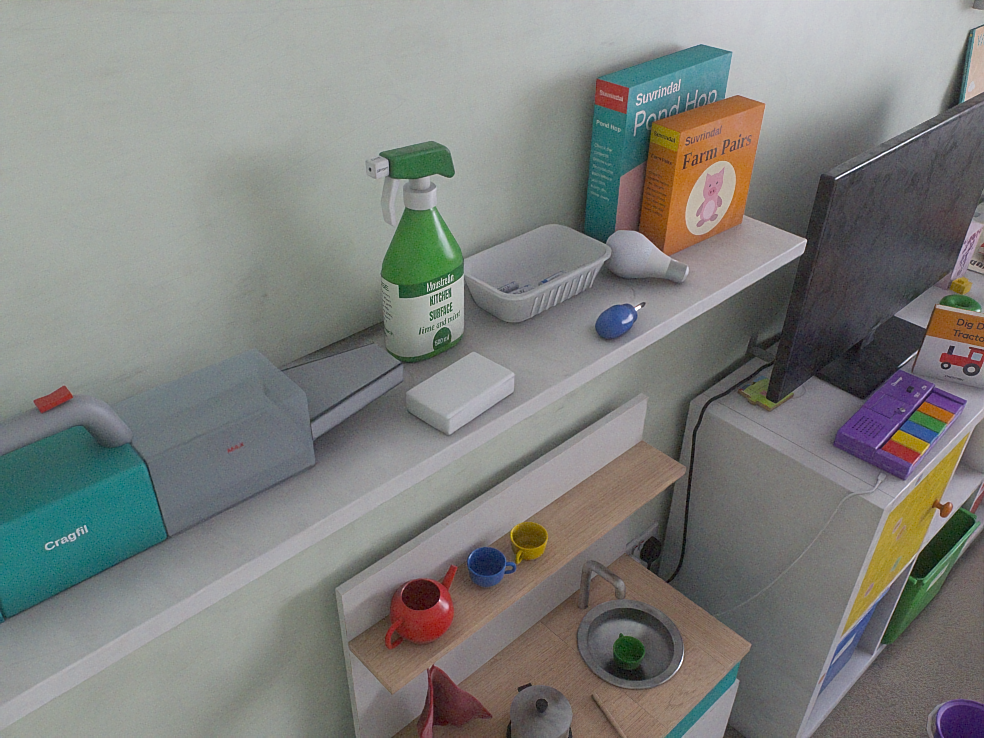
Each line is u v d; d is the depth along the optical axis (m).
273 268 0.854
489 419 0.848
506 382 0.865
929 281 1.838
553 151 1.070
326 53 0.790
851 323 1.608
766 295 1.702
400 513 1.179
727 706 1.577
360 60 0.819
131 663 0.955
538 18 0.954
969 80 1.886
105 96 0.673
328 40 0.786
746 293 1.635
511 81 0.968
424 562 1.195
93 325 0.749
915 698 1.984
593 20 1.016
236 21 0.719
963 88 1.881
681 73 1.064
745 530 1.644
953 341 1.636
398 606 1.127
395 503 1.161
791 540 1.567
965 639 2.119
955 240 1.839
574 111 1.064
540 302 0.986
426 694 1.364
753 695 1.820
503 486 1.262
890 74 1.652
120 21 0.656
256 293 0.853
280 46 0.756
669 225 1.099
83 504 0.642
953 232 1.803
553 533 1.317
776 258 1.134
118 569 0.687
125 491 0.661
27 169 0.657
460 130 0.947
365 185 0.889
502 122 0.986
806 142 1.533
